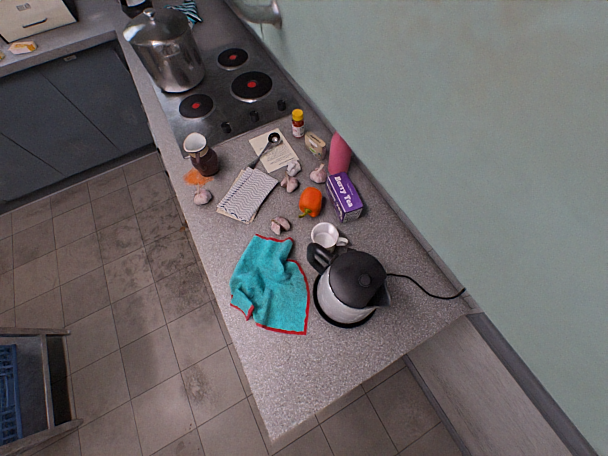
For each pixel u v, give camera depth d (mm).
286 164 875
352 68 156
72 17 1303
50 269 1693
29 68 1266
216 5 1346
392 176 171
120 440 1285
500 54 83
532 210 97
